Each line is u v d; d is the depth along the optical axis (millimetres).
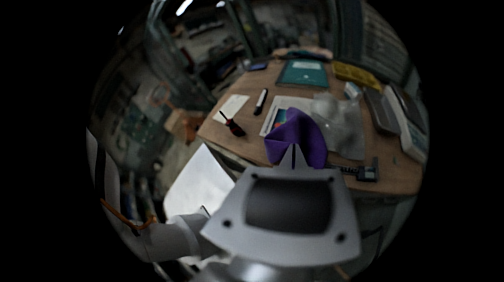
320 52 432
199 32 1638
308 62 389
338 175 60
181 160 1621
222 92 2389
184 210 186
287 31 2273
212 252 84
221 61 3000
